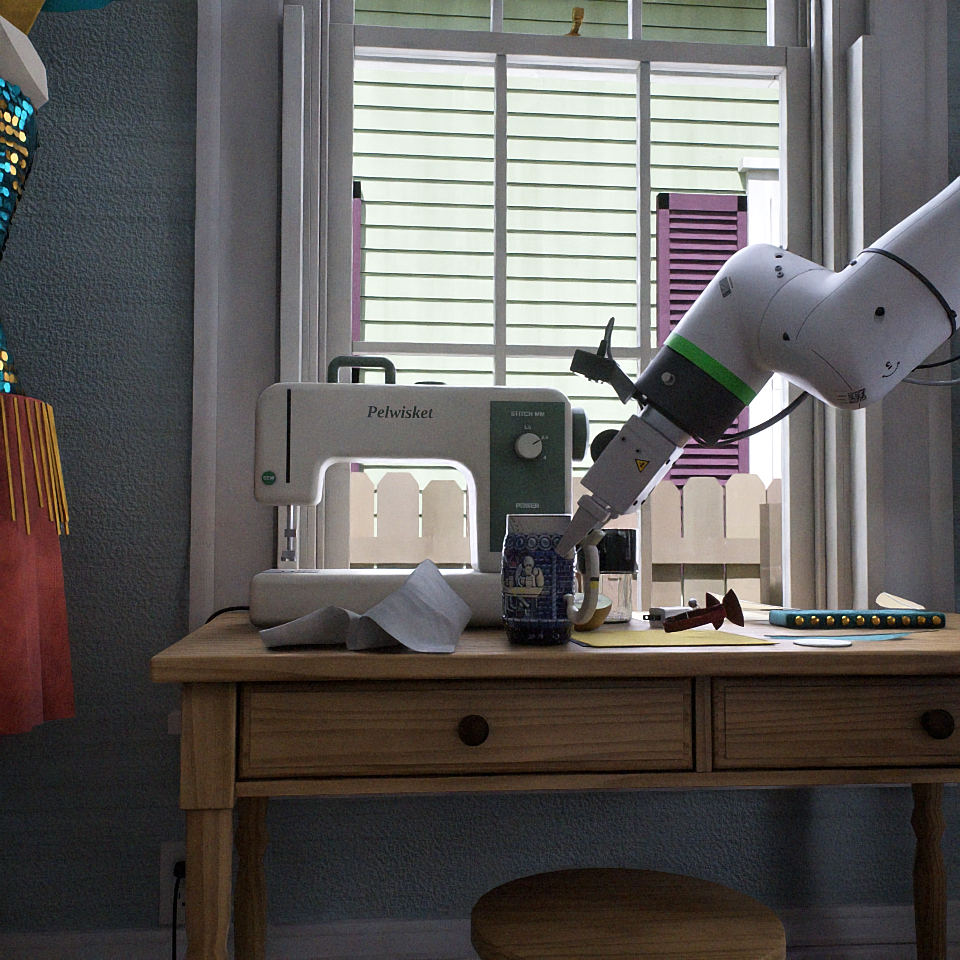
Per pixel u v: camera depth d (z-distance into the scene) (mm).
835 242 1702
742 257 1048
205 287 1571
